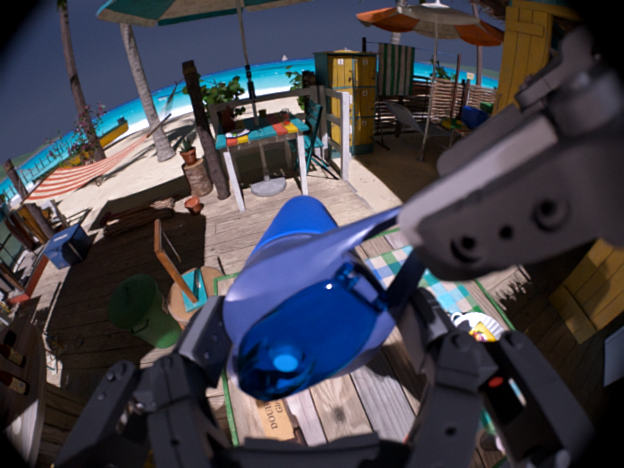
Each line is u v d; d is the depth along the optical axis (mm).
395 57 2525
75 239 1848
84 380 977
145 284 1116
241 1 1724
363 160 2914
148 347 1266
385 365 503
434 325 64
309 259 75
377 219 73
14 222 1650
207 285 1075
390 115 3255
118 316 962
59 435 445
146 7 1042
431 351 62
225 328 93
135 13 1029
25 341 516
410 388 449
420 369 68
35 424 281
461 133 2656
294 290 75
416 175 2562
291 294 75
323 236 77
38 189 1453
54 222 2061
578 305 840
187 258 1862
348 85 2324
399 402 429
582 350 770
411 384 456
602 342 708
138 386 54
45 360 507
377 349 89
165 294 1592
